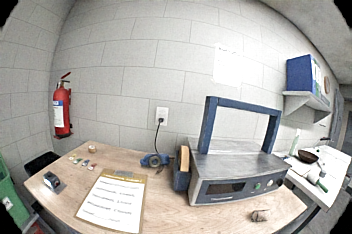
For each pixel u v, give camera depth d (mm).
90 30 611
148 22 628
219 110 733
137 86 700
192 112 732
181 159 412
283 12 525
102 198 290
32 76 427
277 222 179
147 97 712
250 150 511
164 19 627
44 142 643
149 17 620
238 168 346
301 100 541
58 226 294
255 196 339
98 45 641
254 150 511
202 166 357
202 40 658
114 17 605
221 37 653
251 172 315
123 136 750
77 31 600
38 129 571
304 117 763
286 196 295
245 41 655
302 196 553
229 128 754
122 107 719
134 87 701
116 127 739
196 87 708
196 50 670
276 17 591
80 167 410
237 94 718
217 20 629
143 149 766
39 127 585
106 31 624
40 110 595
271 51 662
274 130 439
